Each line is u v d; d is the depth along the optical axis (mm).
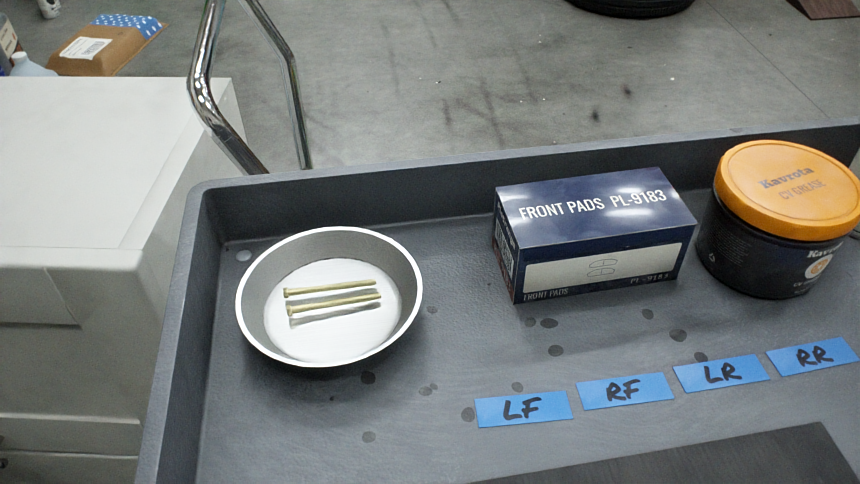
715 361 510
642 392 491
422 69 2375
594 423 474
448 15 2693
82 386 771
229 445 464
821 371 503
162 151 744
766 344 522
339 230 576
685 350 519
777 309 548
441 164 593
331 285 547
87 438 848
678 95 2230
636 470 444
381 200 609
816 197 515
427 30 2598
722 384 495
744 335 529
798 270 525
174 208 699
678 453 452
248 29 2627
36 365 744
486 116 2148
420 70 2370
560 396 490
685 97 2220
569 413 479
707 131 625
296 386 500
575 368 508
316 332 523
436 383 500
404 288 546
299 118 1094
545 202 546
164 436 401
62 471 921
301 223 613
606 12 2651
